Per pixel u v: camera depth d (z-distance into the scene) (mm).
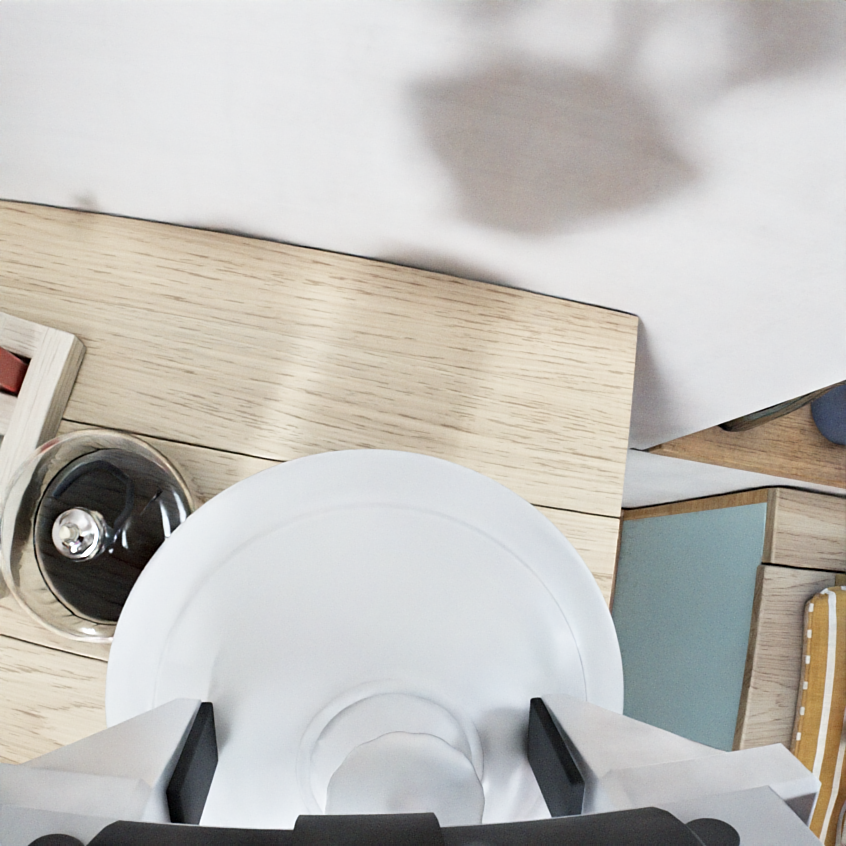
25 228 344
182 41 212
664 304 365
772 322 359
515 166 264
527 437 361
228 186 311
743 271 311
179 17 200
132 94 244
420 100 232
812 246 275
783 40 170
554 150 249
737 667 788
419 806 88
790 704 742
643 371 480
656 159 242
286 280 358
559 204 286
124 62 224
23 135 279
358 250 362
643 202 272
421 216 316
